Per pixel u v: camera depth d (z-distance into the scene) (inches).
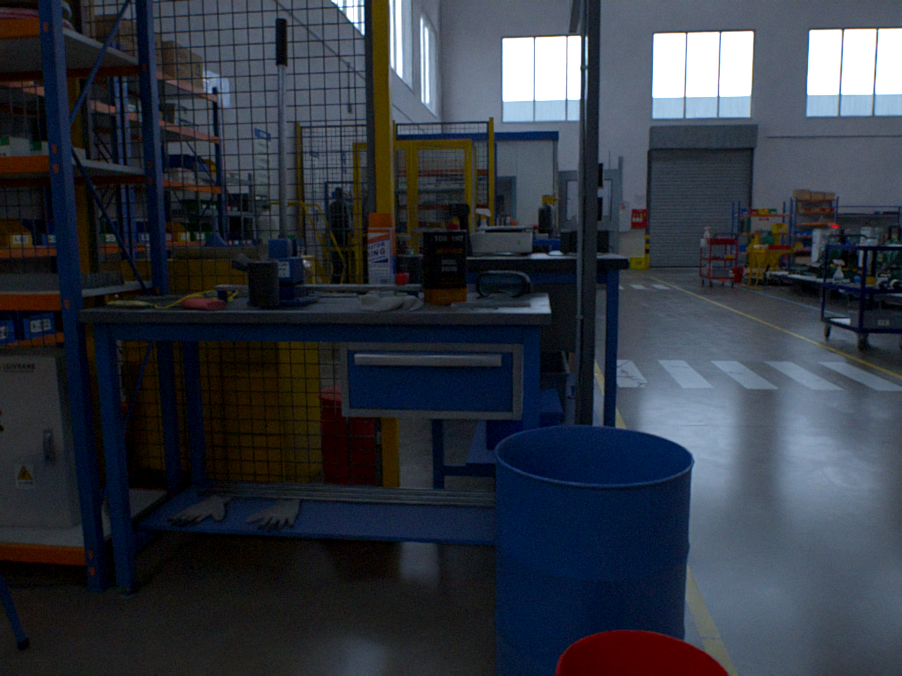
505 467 53.28
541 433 63.12
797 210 734.78
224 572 82.08
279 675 62.62
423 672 63.02
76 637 68.41
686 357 220.77
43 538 80.09
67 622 71.11
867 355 221.33
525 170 477.43
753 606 73.44
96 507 76.58
